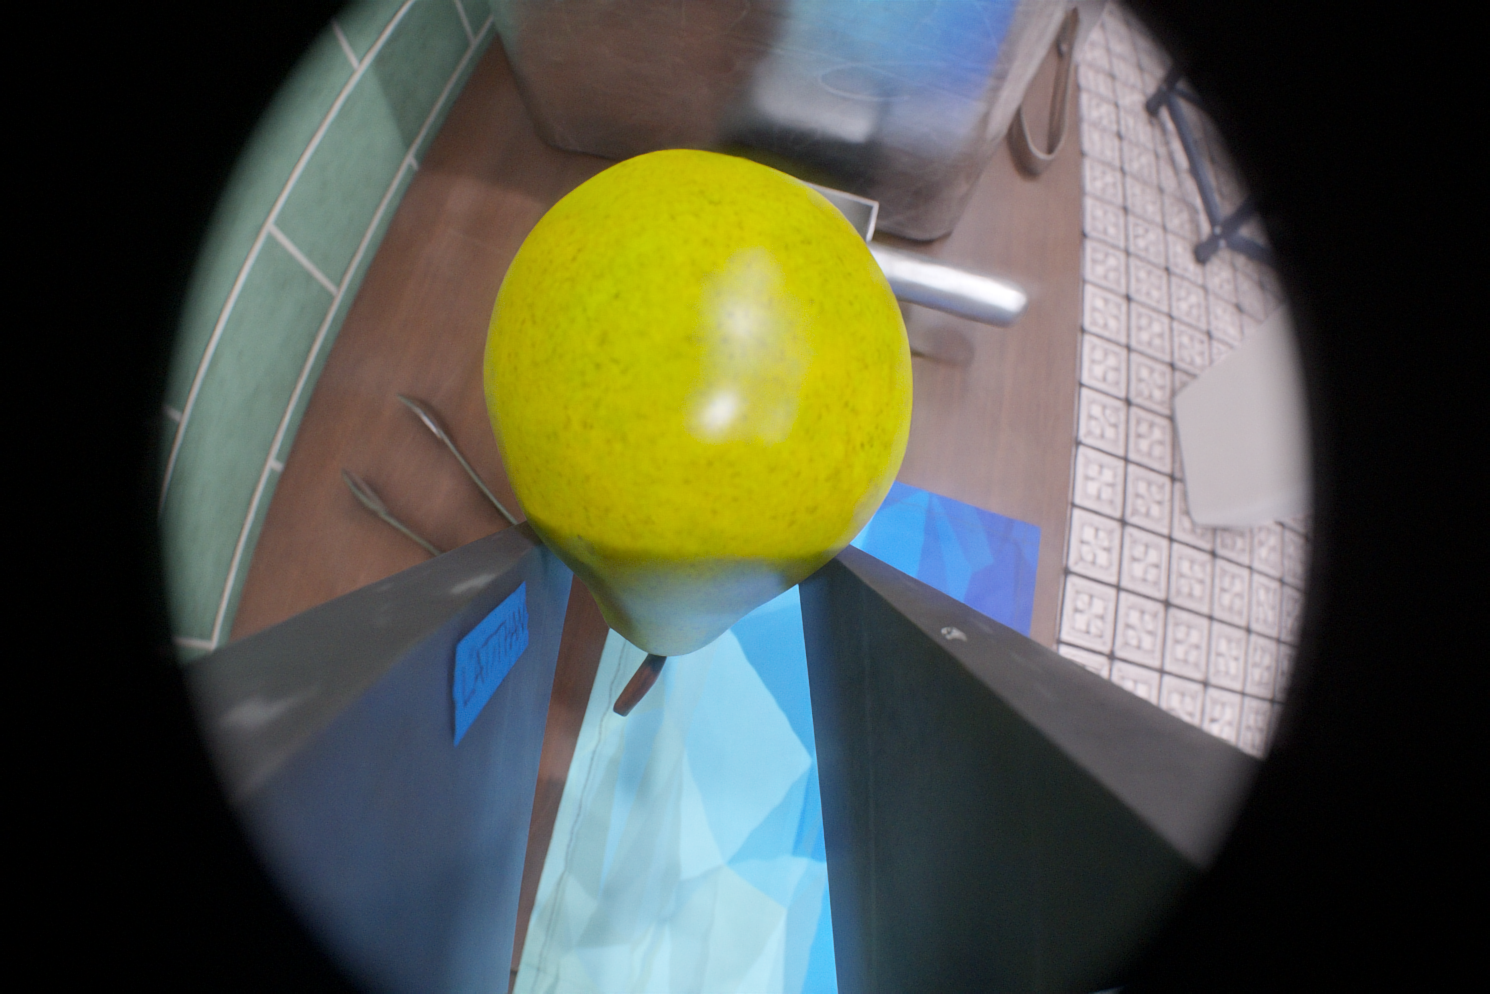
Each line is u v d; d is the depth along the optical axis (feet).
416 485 0.895
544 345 0.188
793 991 0.724
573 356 0.183
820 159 0.907
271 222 0.745
